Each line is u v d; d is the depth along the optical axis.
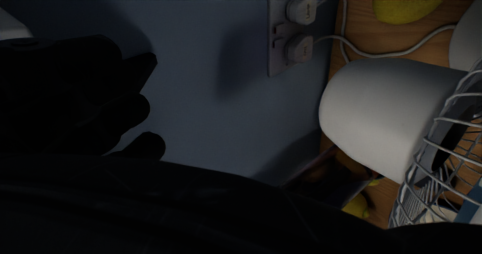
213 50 0.456
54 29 0.318
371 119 0.253
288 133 0.691
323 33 0.623
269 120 0.623
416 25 0.497
